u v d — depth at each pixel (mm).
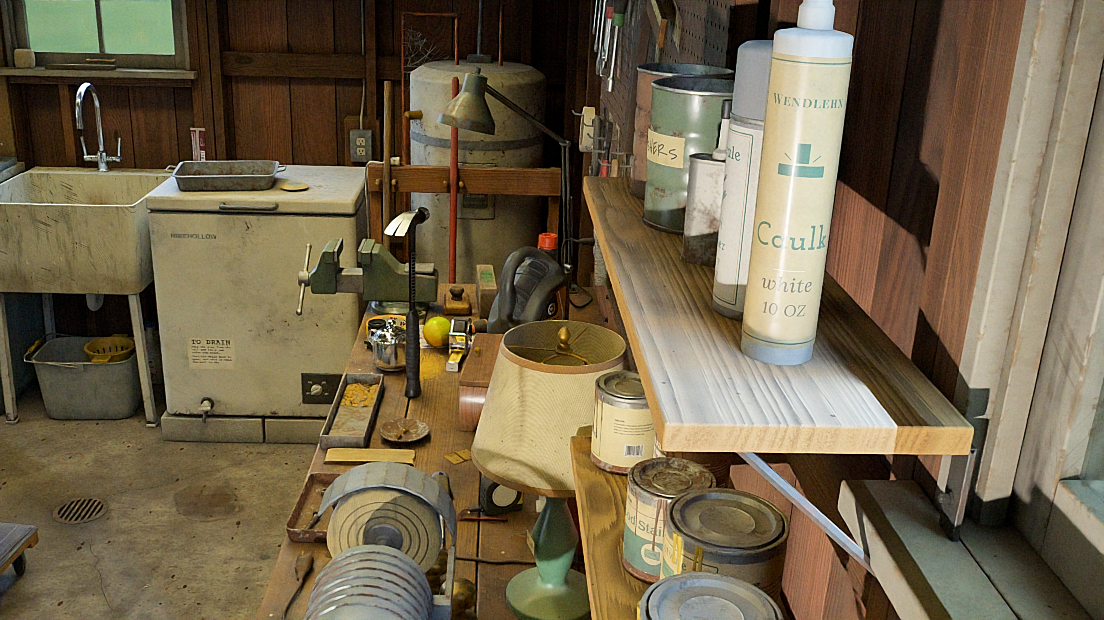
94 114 4174
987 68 633
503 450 1384
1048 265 609
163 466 3661
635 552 1032
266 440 3848
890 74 1030
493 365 2114
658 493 1000
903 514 680
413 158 3798
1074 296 601
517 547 1692
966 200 659
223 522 3334
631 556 1039
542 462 1359
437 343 2459
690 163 882
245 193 3581
